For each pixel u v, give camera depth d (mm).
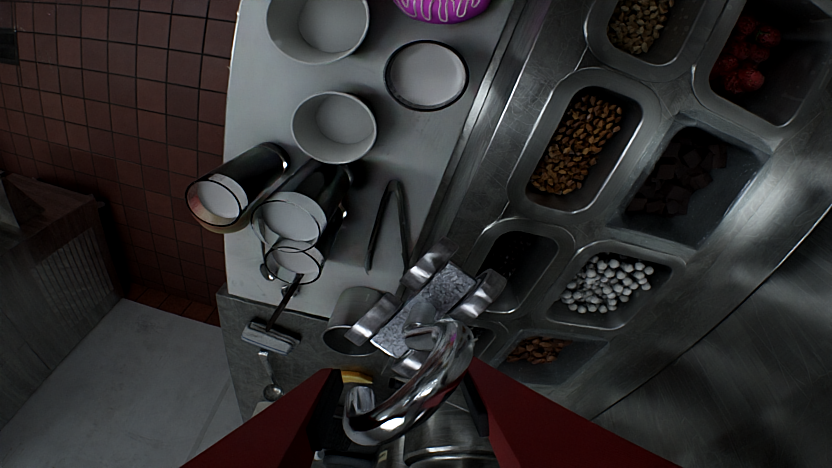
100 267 1530
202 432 1303
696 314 387
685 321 400
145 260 1783
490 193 344
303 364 714
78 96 1221
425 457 511
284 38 318
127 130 1326
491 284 143
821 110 270
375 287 566
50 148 1368
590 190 350
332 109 397
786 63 283
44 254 1138
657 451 338
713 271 384
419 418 61
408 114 404
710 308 369
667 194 366
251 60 366
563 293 450
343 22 340
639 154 311
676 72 265
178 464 1133
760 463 206
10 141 1336
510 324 456
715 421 289
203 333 1790
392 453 669
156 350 1585
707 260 389
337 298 585
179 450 1190
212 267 1783
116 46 1108
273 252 375
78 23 1035
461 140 434
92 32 1064
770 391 248
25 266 1041
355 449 1041
